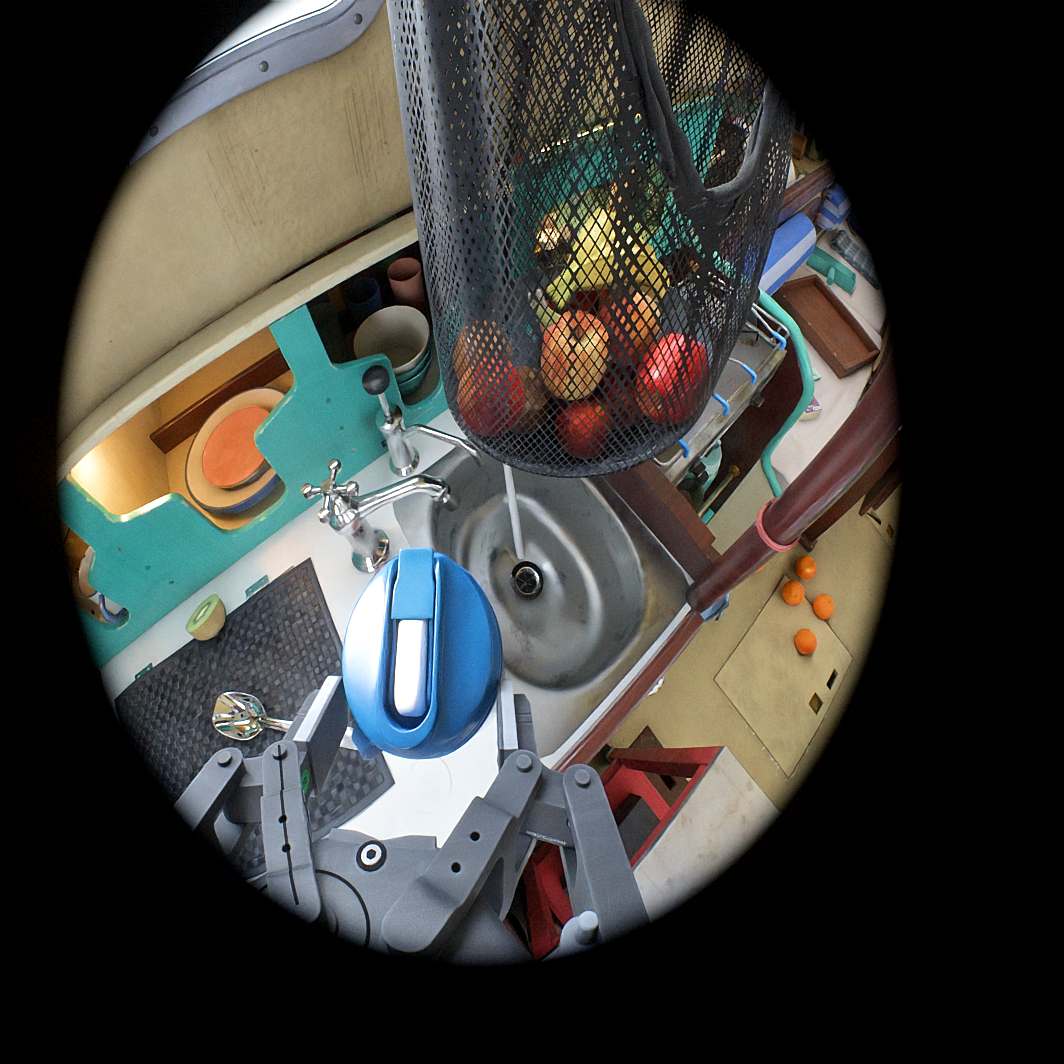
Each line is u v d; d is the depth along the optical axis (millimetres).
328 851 87
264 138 310
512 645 625
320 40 280
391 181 425
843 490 252
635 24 152
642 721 1155
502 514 741
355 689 146
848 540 1362
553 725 439
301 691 471
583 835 91
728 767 476
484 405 331
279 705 463
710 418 613
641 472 510
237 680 480
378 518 592
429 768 426
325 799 409
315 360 465
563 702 450
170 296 340
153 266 311
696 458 661
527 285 233
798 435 999
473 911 75
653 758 715
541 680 583
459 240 235
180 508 451
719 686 1178
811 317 1218
